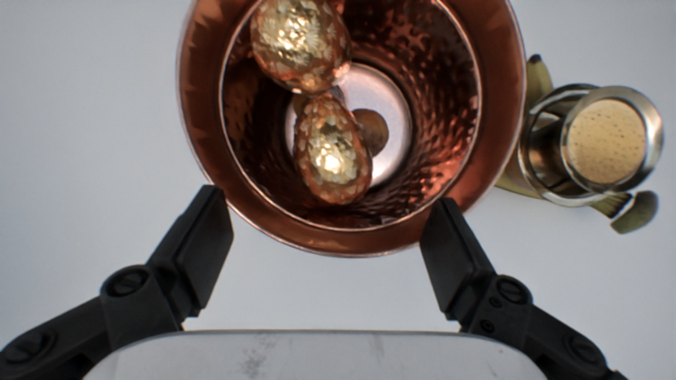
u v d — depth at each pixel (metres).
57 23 0.292
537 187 0.226
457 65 0.211
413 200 0.221
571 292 0.327
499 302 0.078
